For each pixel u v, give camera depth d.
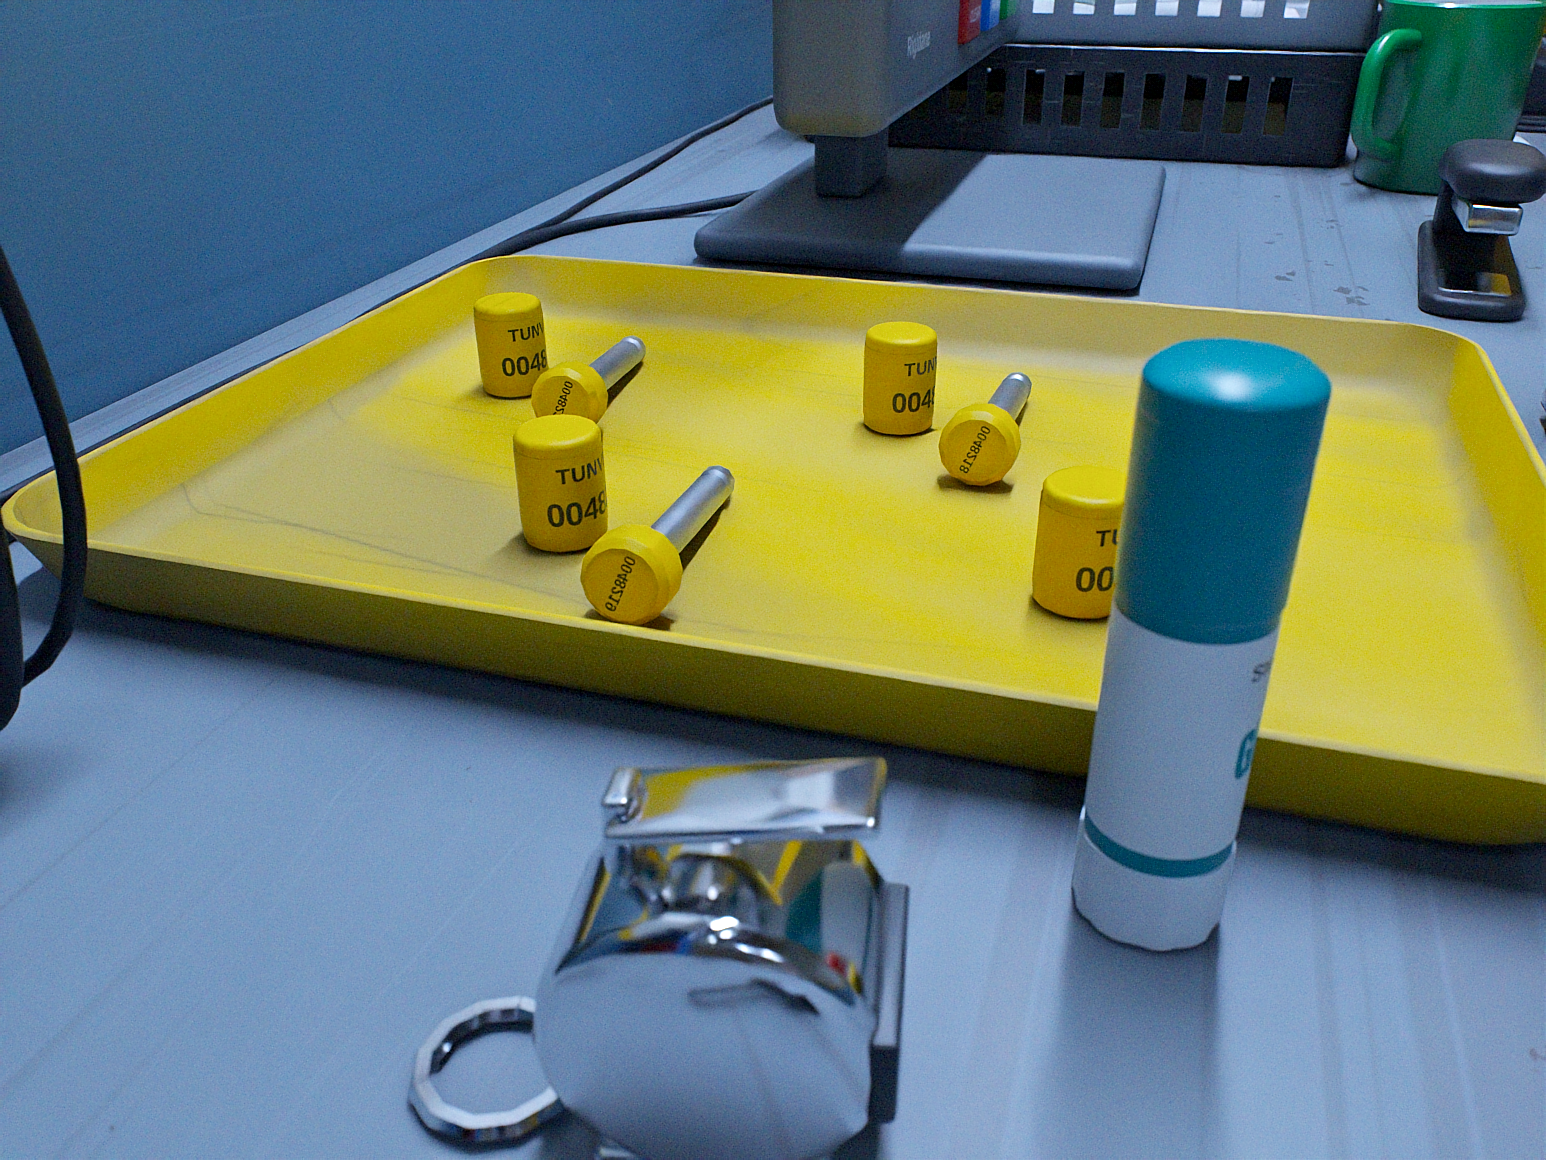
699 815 0.156
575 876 0.228
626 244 0.624
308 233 0.530
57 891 0.225
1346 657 0.285
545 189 0.718
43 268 0.409
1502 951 0.211
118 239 0.436
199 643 0.299
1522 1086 0.187
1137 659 0.189
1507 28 0.660
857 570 0.322
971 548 0.332
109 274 0.435
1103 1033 0.196
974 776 0.253
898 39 0.472
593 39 0.749
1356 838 0.236
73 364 0.425
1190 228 0.645
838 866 0.169
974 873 0.228
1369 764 0.220
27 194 0.400
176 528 0.345
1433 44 0.673
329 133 0.534
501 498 0.361
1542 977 0.206
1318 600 0.307
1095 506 0.284
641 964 0.153
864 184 0.637
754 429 0.405
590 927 0.159
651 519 0.348
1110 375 0.447
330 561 0.328
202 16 0.458
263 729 0.268
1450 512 0.348
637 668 0.261
